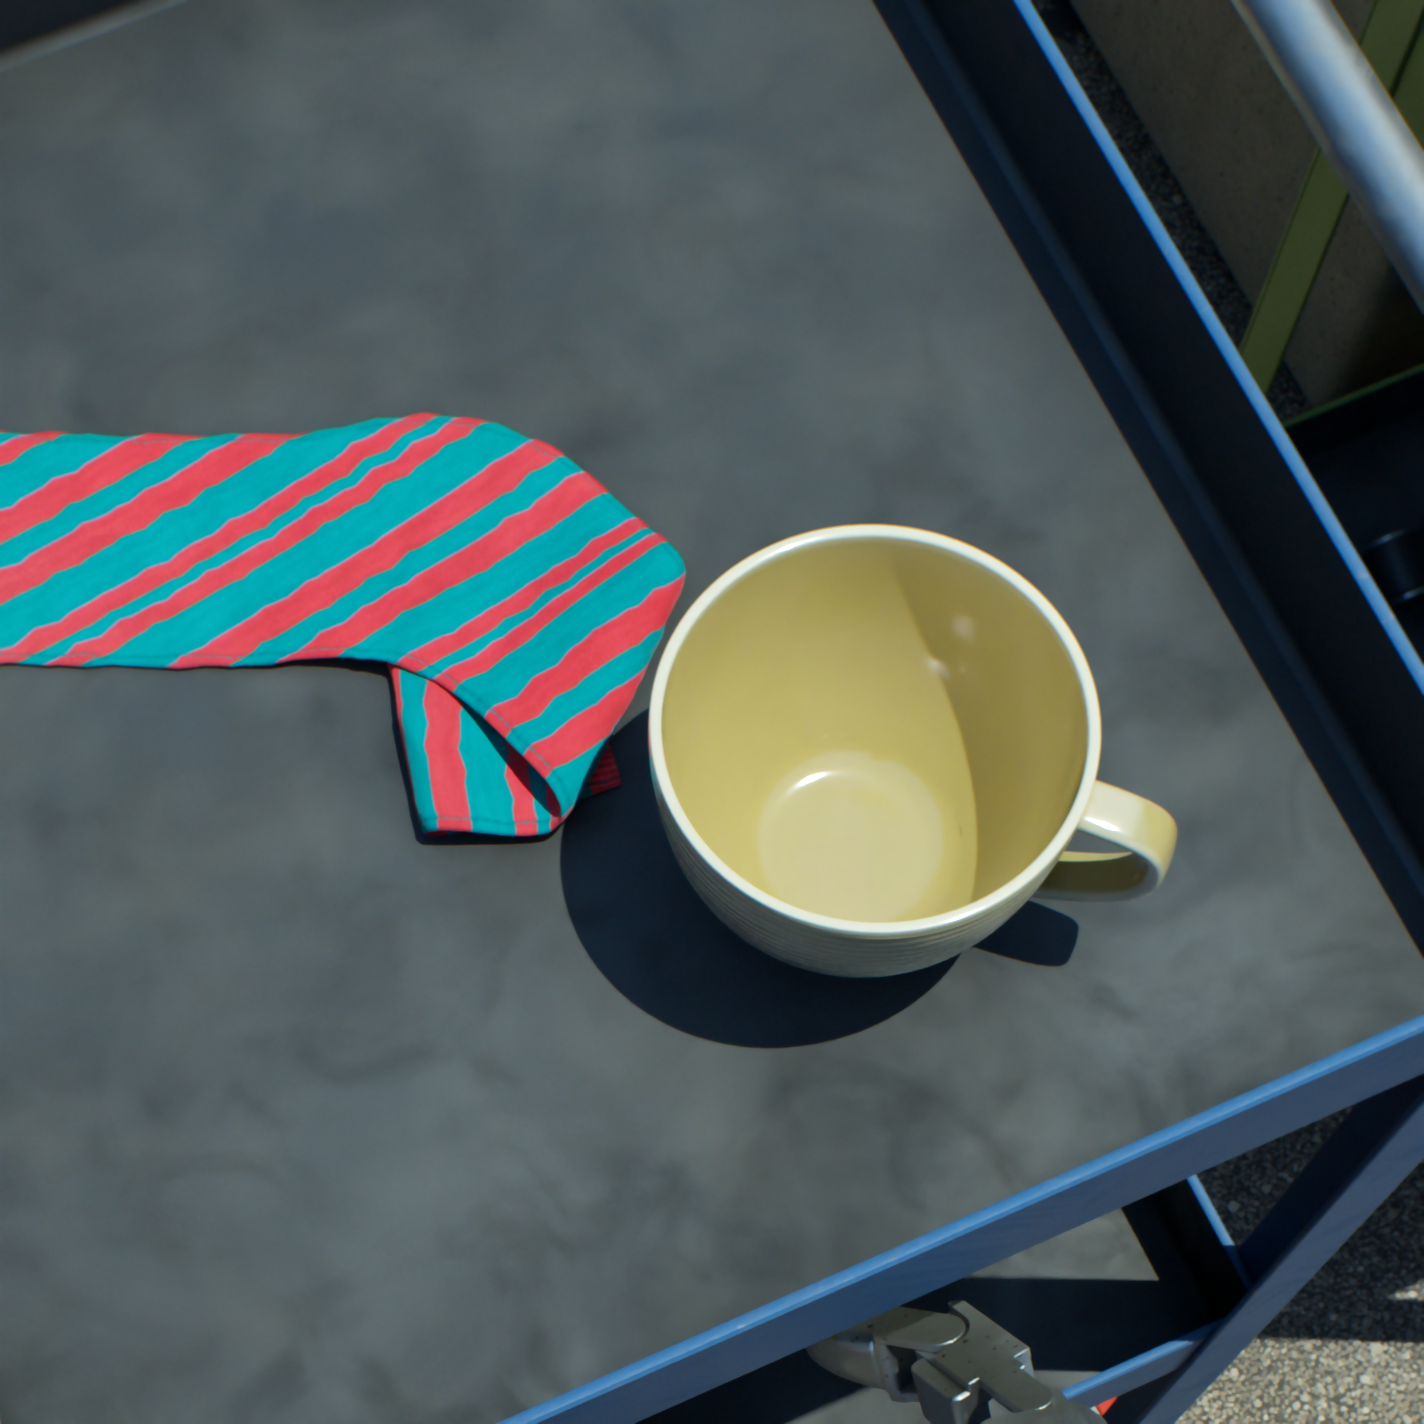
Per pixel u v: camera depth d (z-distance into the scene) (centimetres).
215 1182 72.4
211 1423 70.9
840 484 77.3
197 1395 71.0
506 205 79.6
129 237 79.4
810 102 80.4
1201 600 76.4
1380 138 74.2
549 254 79.2
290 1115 72.9
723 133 80.1
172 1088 73.1
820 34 80.9
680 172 79.8
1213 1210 102.4
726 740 72.6
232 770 75.3
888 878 73.7
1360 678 73.1
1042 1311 106.6
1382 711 72.8
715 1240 72.0
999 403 77.9
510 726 74.0
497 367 78.3
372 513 76.9
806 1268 71.8
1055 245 79.0
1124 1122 72.7
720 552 76.8
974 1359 78.6
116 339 78.6
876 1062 73.1
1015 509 77.1
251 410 78.0
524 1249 71.9
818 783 74.4
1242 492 75.0
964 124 80.2
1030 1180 72.3
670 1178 72.4
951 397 78.0
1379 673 72.0
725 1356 68.0
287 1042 73.4
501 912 74.2
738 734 72.9
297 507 77.0
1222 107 160.6
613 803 75.0
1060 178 77.4
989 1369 78.1
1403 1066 71.0
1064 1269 107.0
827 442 77.6
